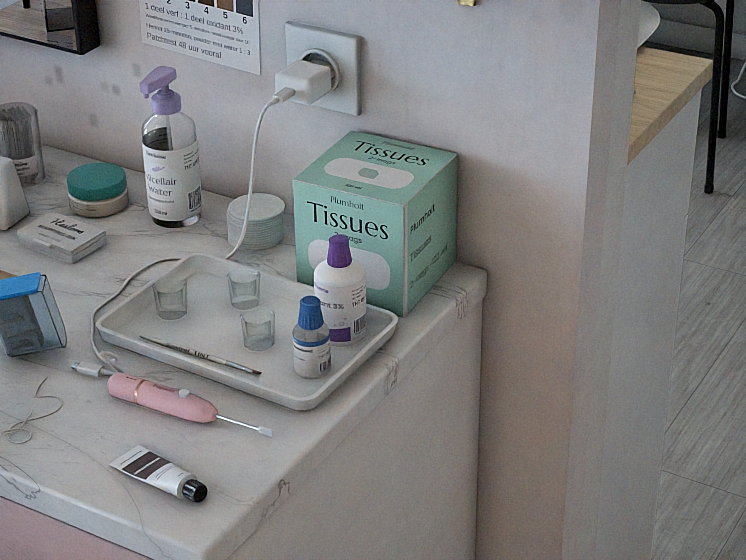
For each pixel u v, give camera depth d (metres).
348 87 1.508
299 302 1.475
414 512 1.539
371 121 1.525
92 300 1.492
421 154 1.481
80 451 1.292
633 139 1.726
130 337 1.404
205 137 1.649
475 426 1.624
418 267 1.460
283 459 1.280
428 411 1.504
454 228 1.519
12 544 1.320
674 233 1.973
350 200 1.420
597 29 1.351
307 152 1.585
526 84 1.414
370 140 1.507
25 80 1.750
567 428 1.578
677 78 1.863
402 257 1.424
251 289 1.496
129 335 1.431
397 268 1.433
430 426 1.518
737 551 2.515
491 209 1.499
